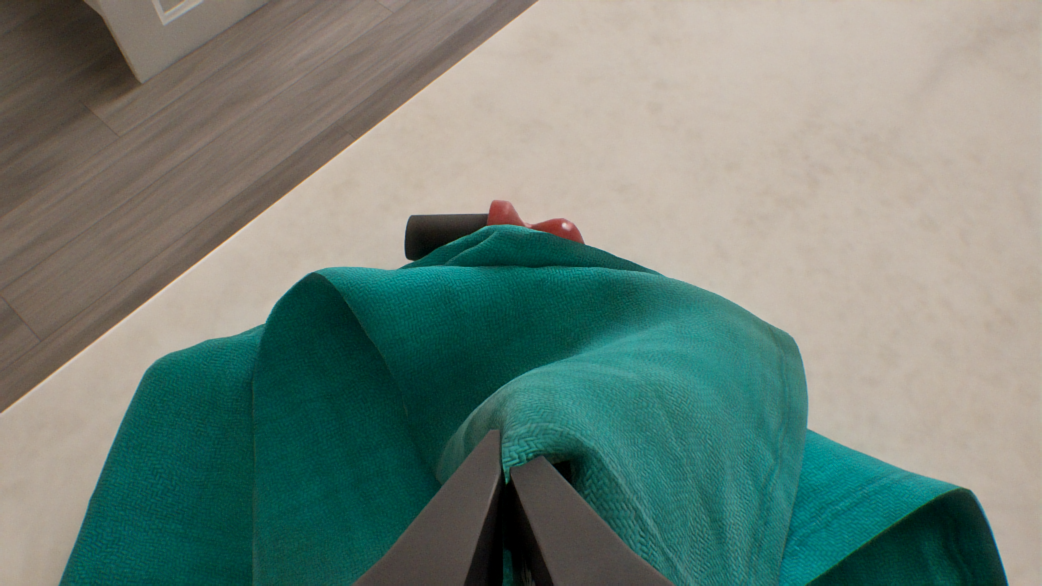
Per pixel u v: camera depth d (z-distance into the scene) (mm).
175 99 1449
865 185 245
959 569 187
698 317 184
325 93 1461
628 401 137
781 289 226
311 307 194
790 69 268
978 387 213
